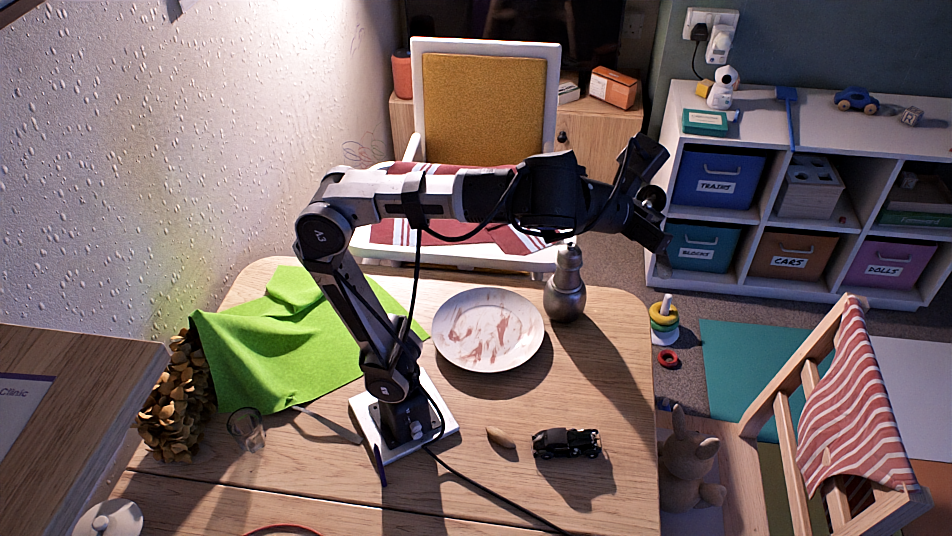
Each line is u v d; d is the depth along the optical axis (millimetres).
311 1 1579
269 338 1106
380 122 2266
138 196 1001
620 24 2119
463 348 1133
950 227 1938
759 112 1918
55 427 453
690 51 2014
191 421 971
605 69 2161
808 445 1057
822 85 2023
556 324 1179
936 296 2220
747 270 2130
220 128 1222
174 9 1043
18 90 759
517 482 958
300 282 1263
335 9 1741
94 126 891
